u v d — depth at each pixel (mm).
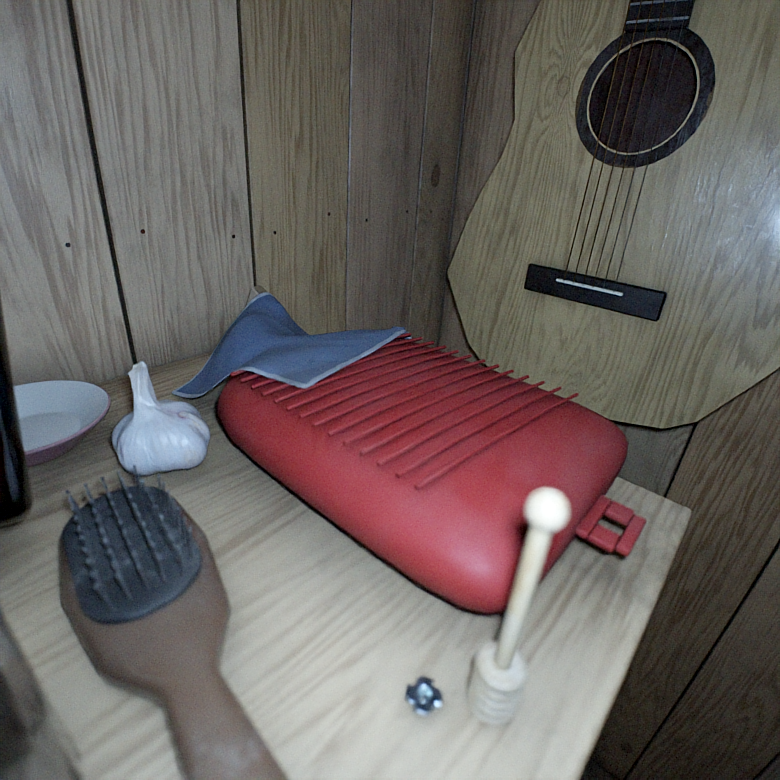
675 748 747
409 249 682
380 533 215
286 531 261
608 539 225
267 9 408
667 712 738
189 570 206
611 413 510
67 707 169
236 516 269
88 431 305
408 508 213
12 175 317
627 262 459
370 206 593
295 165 489
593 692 187
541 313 535
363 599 223
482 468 230
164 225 410
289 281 537
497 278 561
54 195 340
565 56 446
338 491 232
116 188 370
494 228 547
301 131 480
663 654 712
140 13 338
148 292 420
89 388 350
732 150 379
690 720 712
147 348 437
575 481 236
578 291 492
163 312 437
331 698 180
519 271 540
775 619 583
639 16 391
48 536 244
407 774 158
